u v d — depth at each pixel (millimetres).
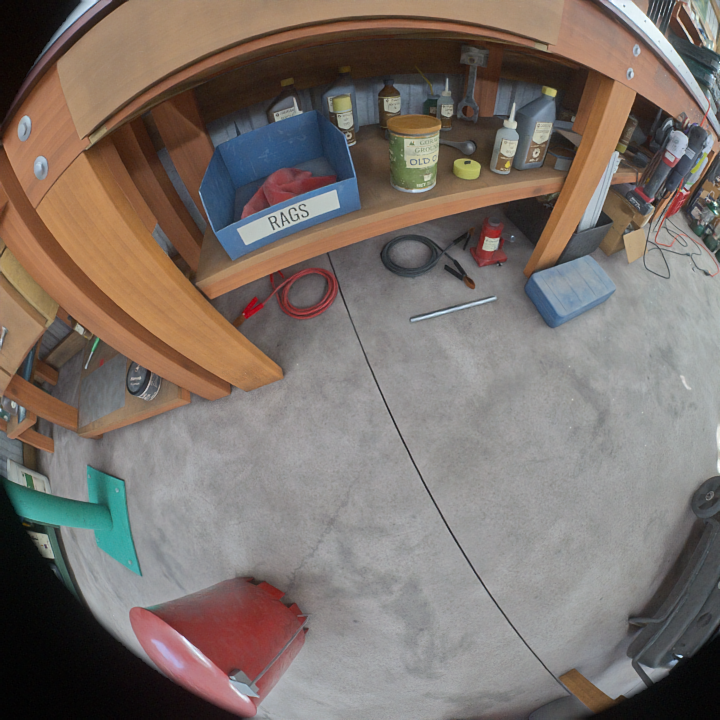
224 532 399
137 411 422
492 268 936
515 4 154
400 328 793
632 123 699
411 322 798
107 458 388
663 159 512
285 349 742
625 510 436
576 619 233
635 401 636
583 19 178
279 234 406
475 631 272
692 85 276
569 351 750
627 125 725
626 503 449
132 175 379
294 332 776
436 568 411
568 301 763
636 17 132
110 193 144
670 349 735
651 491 448
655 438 551
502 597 341
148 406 440
